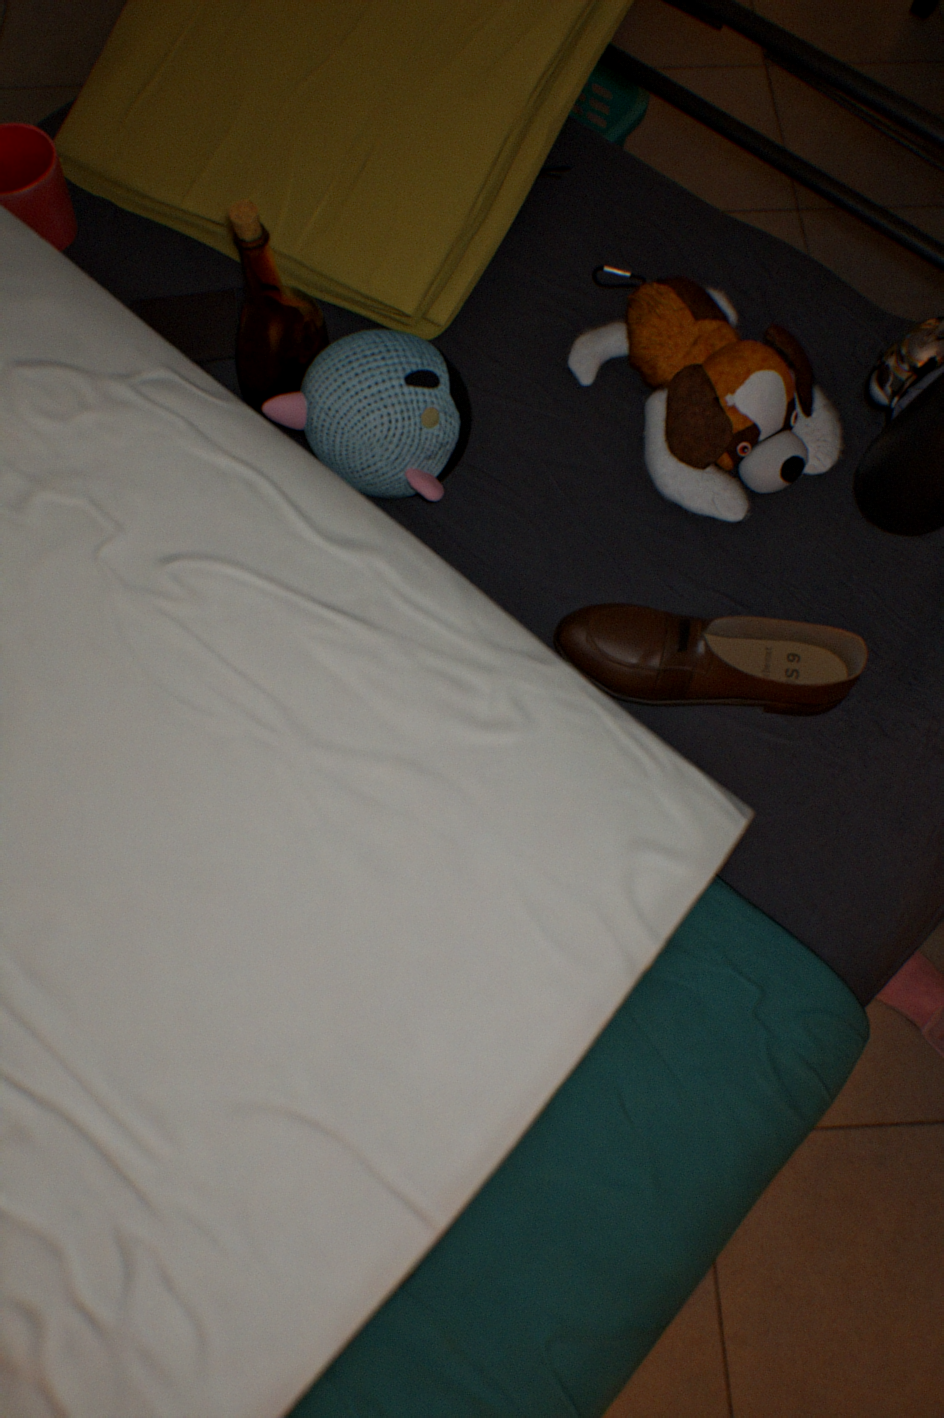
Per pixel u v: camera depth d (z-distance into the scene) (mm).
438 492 823
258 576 499
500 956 424
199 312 979
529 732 479
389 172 905
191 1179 393
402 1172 393
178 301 985
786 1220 1275
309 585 502
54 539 499
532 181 949
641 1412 1198
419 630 501
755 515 913
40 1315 378
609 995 418
